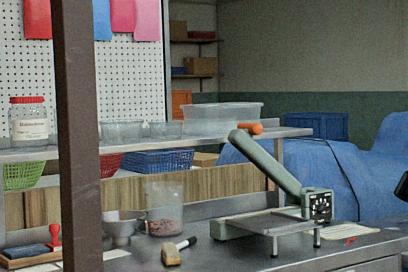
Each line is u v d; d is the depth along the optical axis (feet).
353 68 20.846
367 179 8.663
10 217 5.731
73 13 3.184
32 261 5.142
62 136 3.276
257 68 24.940
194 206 6.536
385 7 19.625
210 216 6.658
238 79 26.007
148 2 10.028
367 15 20.221
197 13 26.427
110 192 6.268
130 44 10.051
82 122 3.242
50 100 9.492
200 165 16.100
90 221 3.298
